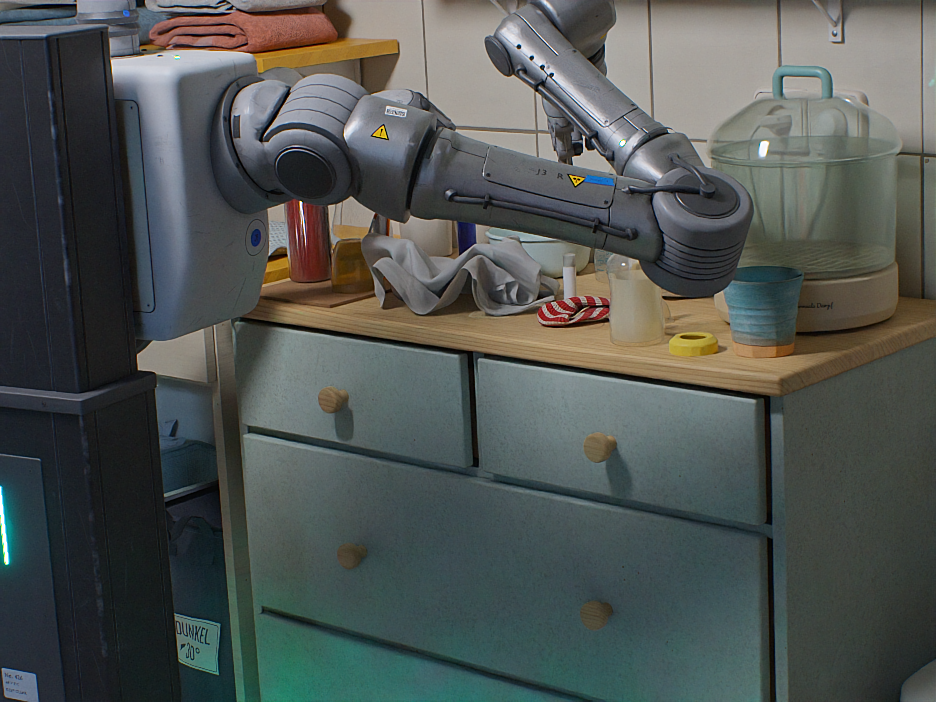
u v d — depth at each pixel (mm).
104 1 2216
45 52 2027
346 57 3078
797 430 2365
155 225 2156
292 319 2798
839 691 2495
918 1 2584
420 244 3071
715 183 2145
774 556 2387
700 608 2450
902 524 2561
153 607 2198
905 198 2650
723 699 2454
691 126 2843
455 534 2687
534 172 2145
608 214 2130
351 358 2747
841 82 2678
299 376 2819
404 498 2734
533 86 2304
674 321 2598
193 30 3100
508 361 2580
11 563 2171
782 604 2393
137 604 2175
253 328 2860
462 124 3110
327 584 2865
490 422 2609
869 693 2547
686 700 2491
